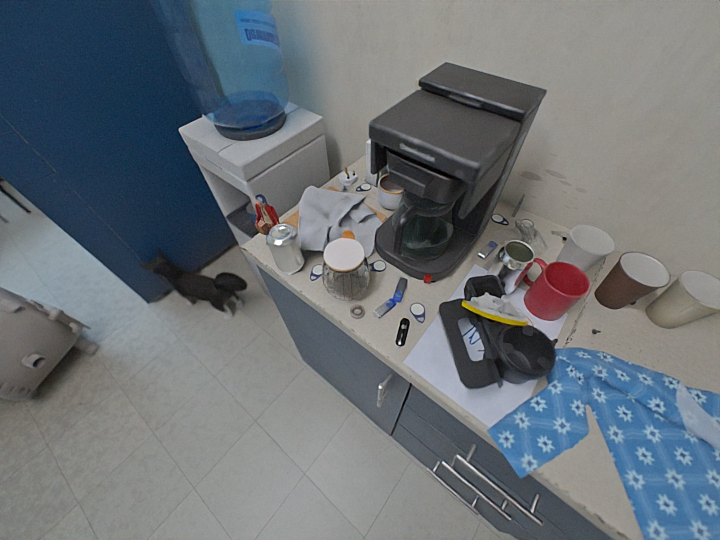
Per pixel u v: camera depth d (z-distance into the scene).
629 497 0.456
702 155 0.548
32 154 1.009
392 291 0.677
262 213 0.683
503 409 0.531
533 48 0.603
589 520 0.496
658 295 0.664
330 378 1.234
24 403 1.396
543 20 0.568
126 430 1.326
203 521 1.141
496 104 0.498
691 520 0.438
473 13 0.628
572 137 0.657
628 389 0.525
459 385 0.556
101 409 1.377
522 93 0.515
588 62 0.565
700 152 0.547
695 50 0.478
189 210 1.548
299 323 0.944
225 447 1.283
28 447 1.291
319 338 0.900
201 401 1.393
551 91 0.629
